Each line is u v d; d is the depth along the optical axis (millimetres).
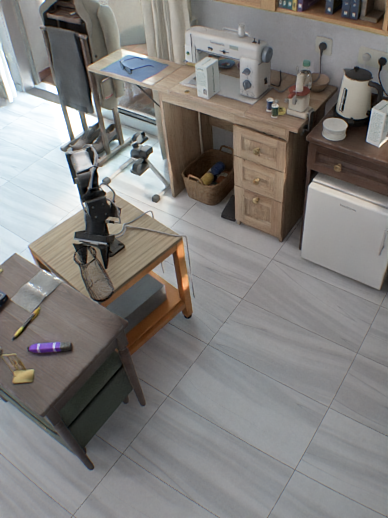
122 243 1863
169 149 2659
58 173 3089
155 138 3361
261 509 1618
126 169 3105
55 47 2756
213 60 2190
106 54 2746
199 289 2380
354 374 2020
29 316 1545
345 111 2082
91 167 1376
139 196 2905
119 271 1771
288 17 2262
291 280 2414
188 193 2861
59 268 1783
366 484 1671
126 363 1669
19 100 3838
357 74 1998
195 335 2183
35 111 3692
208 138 2986
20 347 1456
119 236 1852
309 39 2276
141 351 2122
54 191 2954
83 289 1709
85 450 1758
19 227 2719
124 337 1582
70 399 1565
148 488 1677
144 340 2021
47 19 2786
